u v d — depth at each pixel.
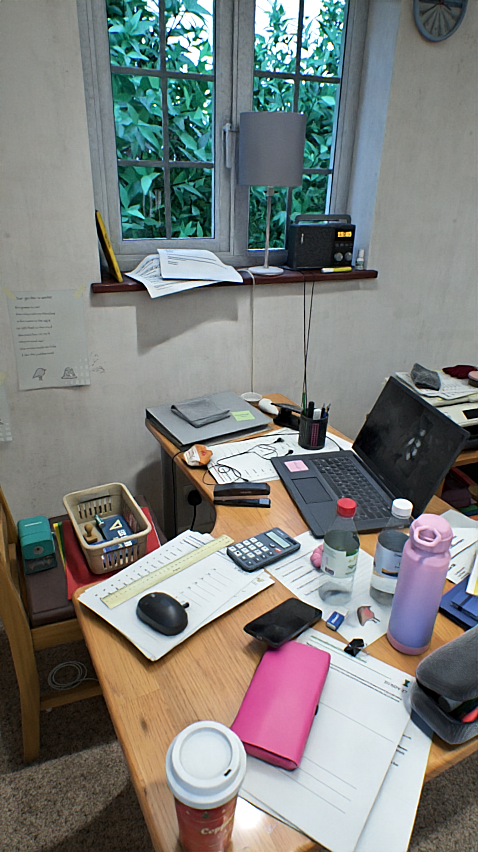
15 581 1.360
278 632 0.900
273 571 1.096
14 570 1.396
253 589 1.037
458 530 1.229
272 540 1.161
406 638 0.903
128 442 1.864
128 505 1.465
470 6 1.674
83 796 1.308
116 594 0.998
